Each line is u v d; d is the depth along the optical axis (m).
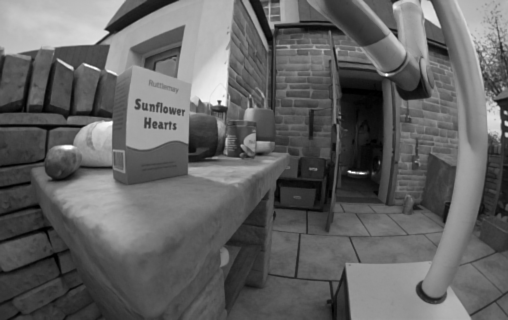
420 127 1.968
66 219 0.095
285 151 2.593
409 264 0.553
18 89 0.145
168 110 0.236
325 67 2.329
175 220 0.115
